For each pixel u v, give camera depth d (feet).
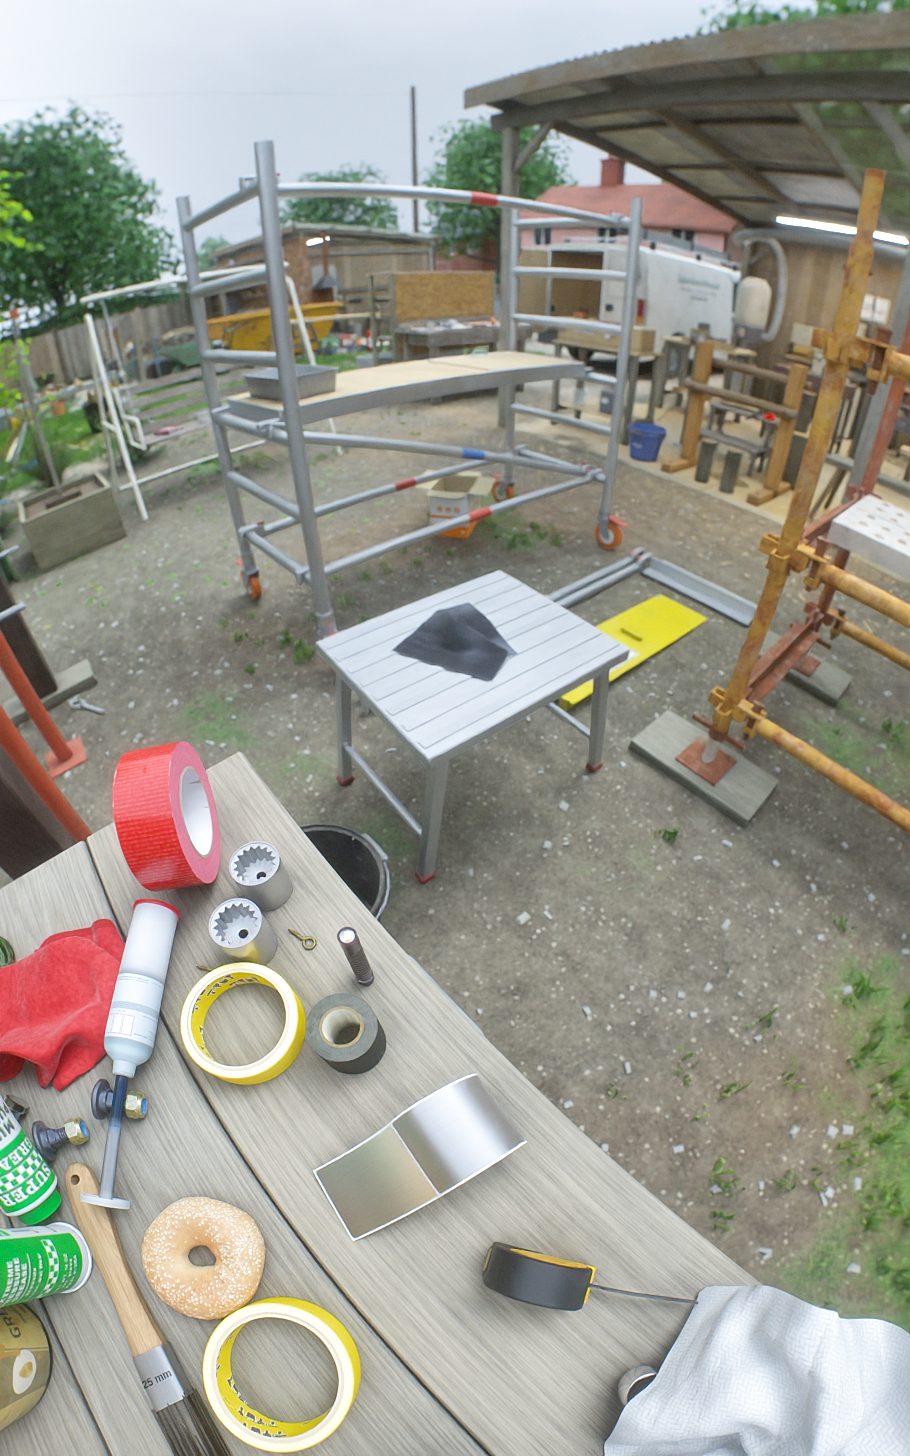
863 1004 3.642
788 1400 0.465
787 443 10.627
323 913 1.497
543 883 4.674
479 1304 0.786
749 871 4.677
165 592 8.372
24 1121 0.970
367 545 9.299
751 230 11.079
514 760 5.713
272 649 7.132
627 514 10.386
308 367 5.798
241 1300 0.725
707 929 4.288
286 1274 0.814
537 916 4.446
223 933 1.341
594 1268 0.811
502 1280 0.728
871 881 4.490
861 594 3.436
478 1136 0.909
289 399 4.481
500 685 4.081
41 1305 0.664
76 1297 0.693
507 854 4.895
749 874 4.654
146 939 1.275
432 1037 1.249
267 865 1.516
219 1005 1.281
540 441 14.081
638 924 4.360
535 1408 0.615
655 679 6.660
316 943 1.429
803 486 3.398
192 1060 1.165
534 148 9.306
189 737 5.948
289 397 4.468
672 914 4.411
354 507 10.592
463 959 4.174
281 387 4.411
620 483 11.725
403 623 4.671
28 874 1.522
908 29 3.386
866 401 13.732
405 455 13.103
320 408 5.359
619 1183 0.974
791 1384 0.481
